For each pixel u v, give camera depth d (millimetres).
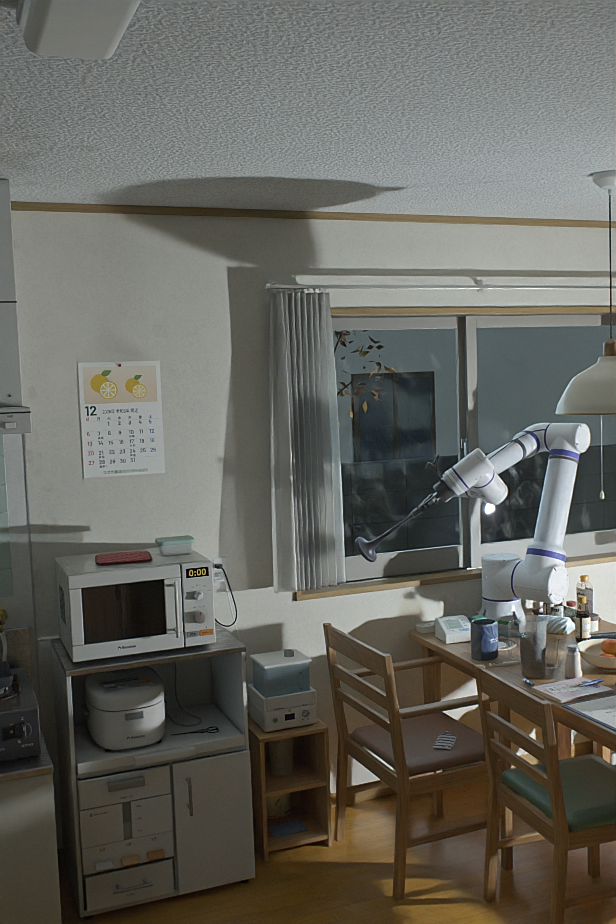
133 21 1716
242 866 3279
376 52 1925
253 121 2397
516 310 4039
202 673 3628
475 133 2595
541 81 2155
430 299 3902
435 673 3718
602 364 3199
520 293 4055
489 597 3925
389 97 2235
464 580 4036
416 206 3663
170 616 3164
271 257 3644
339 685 3558
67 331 3388
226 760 3232
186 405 3562
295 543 3643
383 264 3815
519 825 3673
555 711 2987
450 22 1776
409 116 2403
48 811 2852
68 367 3398
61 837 3498
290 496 3606
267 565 3720
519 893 3191
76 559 3322
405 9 1706
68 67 1947
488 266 3990
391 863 3420
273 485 3597
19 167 2795
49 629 3433
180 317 3532
